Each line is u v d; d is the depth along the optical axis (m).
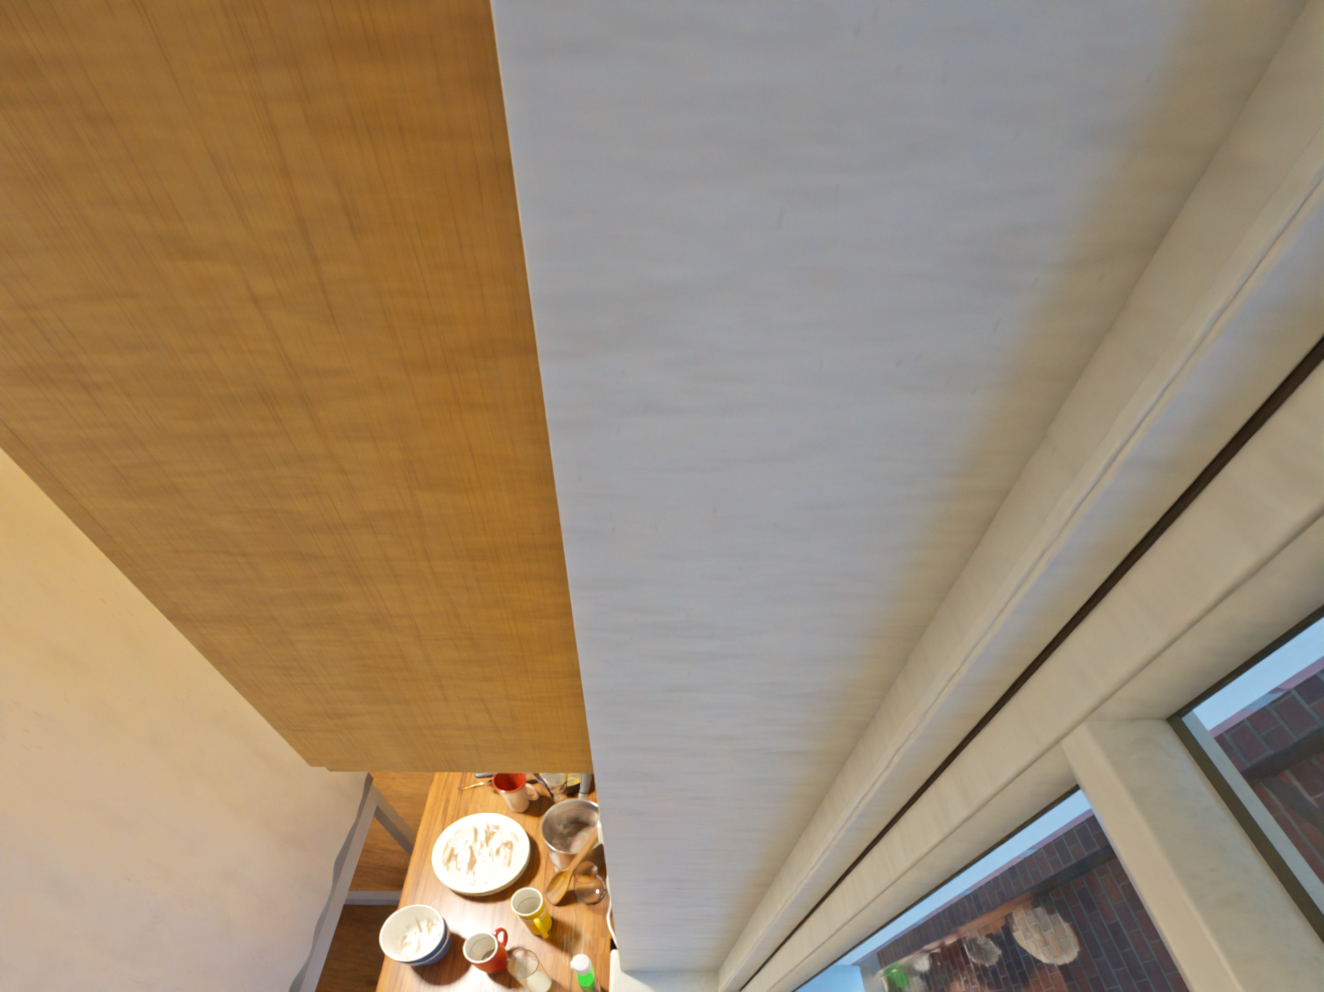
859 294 0.110
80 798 0.539
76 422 0.183
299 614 0.254
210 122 0.127
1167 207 0.099
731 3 0.081
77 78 0.121
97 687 0.558
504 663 0.282
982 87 0.087
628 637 0.191
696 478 0.142
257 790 0.794
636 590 0.173
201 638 0.270
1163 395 0.102
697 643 0.193
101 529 0.219
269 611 0.253
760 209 0.099
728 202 0.099
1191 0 0.080
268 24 0.115
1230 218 0.091
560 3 0.081
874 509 0.149
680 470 0.140
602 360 0.120
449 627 0.261
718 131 0.091
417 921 0.872
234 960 0.752
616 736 0.242
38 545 0.498
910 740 0.198
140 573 0.237
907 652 0.197
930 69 0.086
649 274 0.107
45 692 0.505
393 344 0.163
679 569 0.166
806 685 0.212
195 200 0.138
